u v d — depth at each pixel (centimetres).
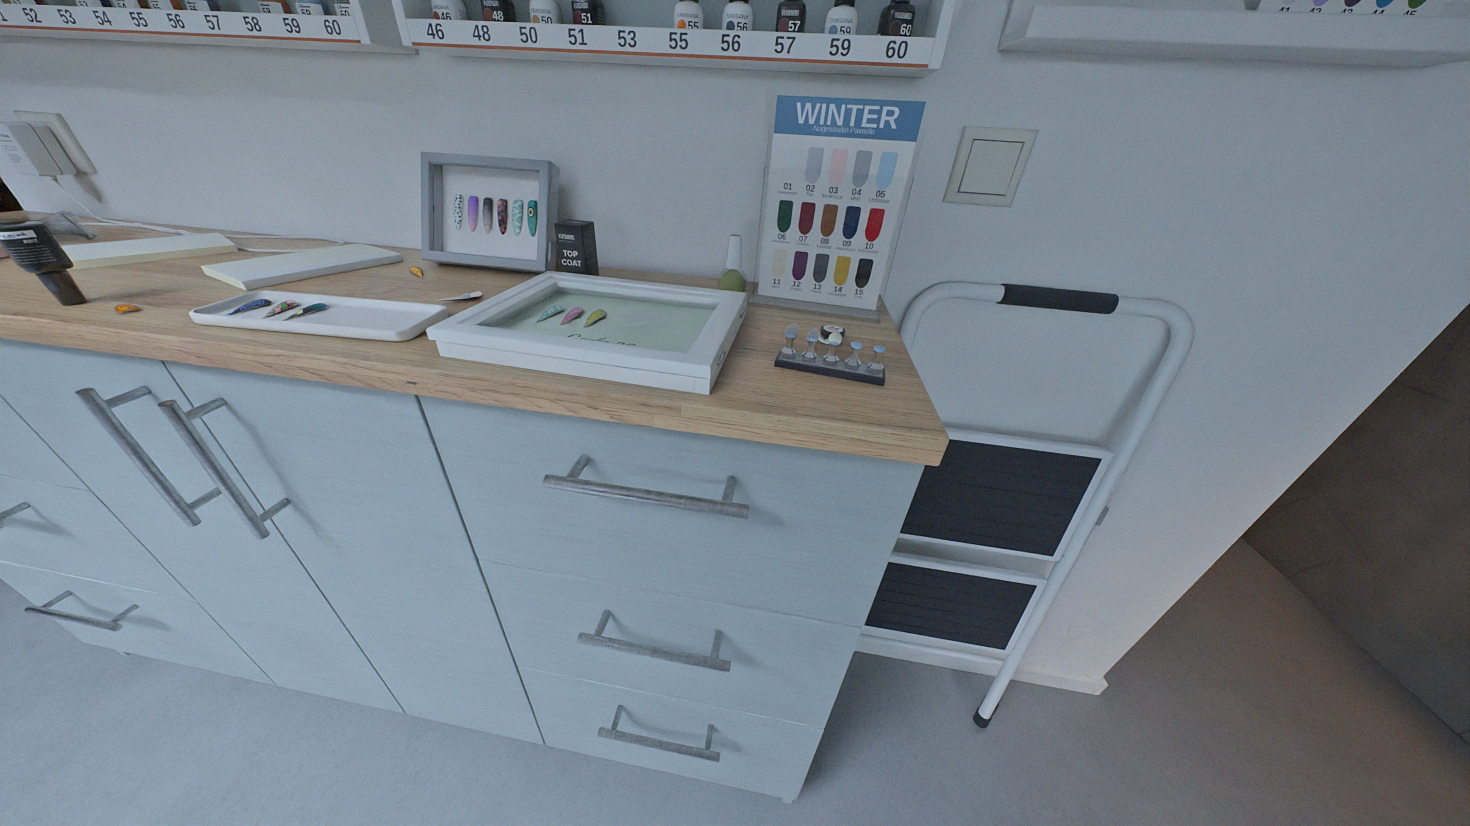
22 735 84.5
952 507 73.5
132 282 50.4
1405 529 109.9
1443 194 48.6
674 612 52.5
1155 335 60.7
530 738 80.0
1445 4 40.9
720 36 45.3
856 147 46.5
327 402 43.3
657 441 39.3
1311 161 48.9
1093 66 47.7
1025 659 100.5
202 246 60.7
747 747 68.0
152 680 93.6
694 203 61.2
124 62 63.5
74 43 63.3
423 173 58.8
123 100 66.4
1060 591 88.0
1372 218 50.6
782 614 49.6
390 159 64.7
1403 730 98.3
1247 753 92.8
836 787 84.3
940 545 86.7
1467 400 102.8
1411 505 109.4
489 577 54.9
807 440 34.3
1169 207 53.0
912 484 37.3
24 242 40.4
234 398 45.2
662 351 36.1
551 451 42.0
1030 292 58.4
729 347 43.0
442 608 60.7
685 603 51.2
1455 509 102.5
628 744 74.5
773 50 45.2
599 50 47.5
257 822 76.0
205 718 88.4
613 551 48.3
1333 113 46.6
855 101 44.6
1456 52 38.2
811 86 52.4
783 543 43.5
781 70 51.1
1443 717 100.3
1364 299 54.7
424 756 85.0
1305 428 64.0
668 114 56.2
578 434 40.3
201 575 67.0
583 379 36.8
